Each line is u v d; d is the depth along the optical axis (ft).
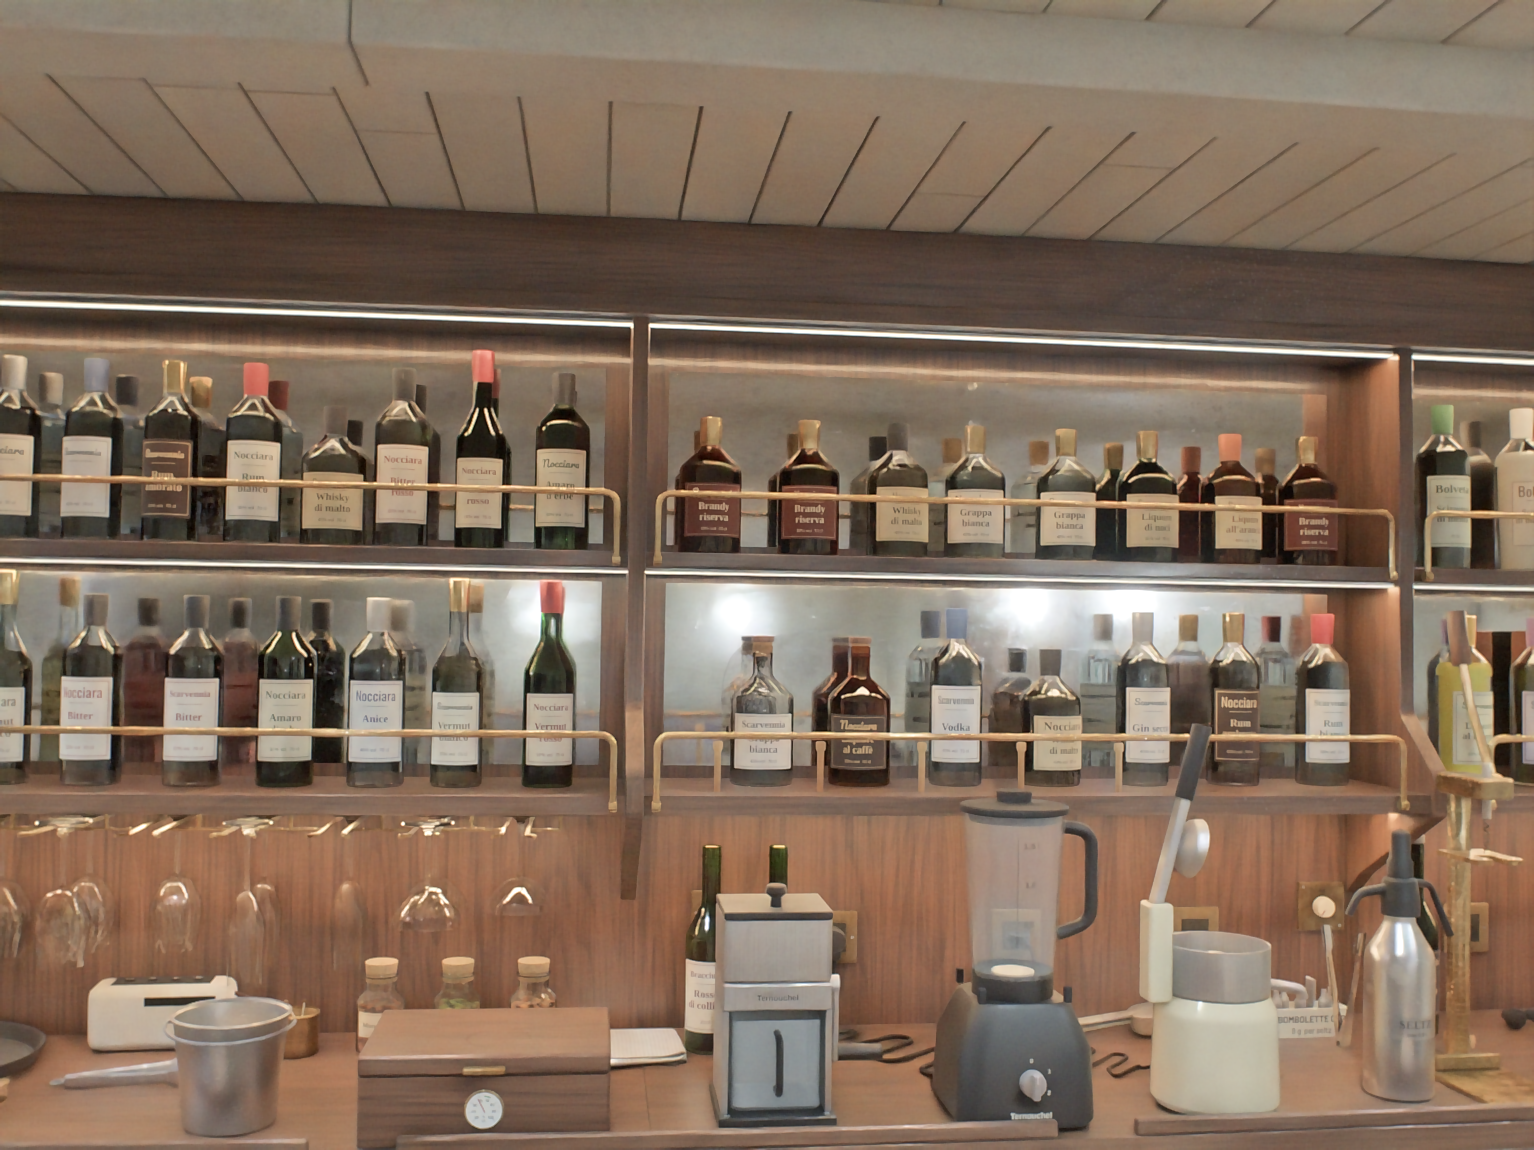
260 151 6.076
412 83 4.690
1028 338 7.233
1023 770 6.991
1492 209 6.616
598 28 4.455
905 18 4.572
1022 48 4.614
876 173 6.275
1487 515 7.396
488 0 4.418
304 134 5.860
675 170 6.274
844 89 4.697
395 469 6.944
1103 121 4.949
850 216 6.931
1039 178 6.305
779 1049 5.878
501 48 4.421
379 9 4.378
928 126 5.681
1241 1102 5.991
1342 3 4.499
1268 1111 6.041
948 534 7.327
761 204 6.758
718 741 6.817
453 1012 6.256
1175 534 7.401
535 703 6.837
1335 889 7.799
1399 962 6.320
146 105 5.540
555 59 4.479
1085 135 5.751
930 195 6.578
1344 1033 7.145
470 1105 5.614
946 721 7.185
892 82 4.631
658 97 4.792
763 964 5.988
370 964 6.821
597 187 6.530
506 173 6.343
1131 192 6.480
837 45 4.543
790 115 5.597
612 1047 6.885
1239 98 4.713
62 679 6.631
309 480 6.901
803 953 6.009
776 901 6.094
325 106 5.540
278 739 6.665
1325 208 6.660
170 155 6.135
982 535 7.241
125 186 6.577
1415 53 4.776
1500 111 4.807
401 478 6.946
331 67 4.559
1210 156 5.972
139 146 6.020
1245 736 6.888
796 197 6.641
